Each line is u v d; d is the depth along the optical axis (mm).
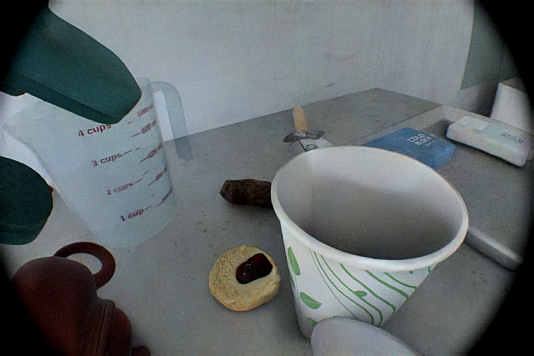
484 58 1001
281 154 358
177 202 269
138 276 193
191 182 309
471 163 301
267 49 463
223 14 394
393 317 152
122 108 54
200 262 204
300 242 87
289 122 466
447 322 142
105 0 303
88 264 204
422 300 159
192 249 216
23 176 67
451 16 725
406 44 663
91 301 112
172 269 199
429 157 270
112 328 114
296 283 113
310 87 556
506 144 287
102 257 166
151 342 148
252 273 179
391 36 618
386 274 73
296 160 125
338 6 497
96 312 114
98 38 320
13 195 60
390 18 588
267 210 255
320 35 508
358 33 557
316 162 134
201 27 387
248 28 426
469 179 272
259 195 249
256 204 252
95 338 104
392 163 125
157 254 213
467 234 187
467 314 144
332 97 605
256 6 415
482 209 227
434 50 751
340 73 584
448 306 152
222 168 334
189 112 441
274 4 429
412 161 116
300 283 107
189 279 190
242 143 399
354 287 82
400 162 122
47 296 91
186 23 373
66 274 107
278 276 170
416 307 156
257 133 430
